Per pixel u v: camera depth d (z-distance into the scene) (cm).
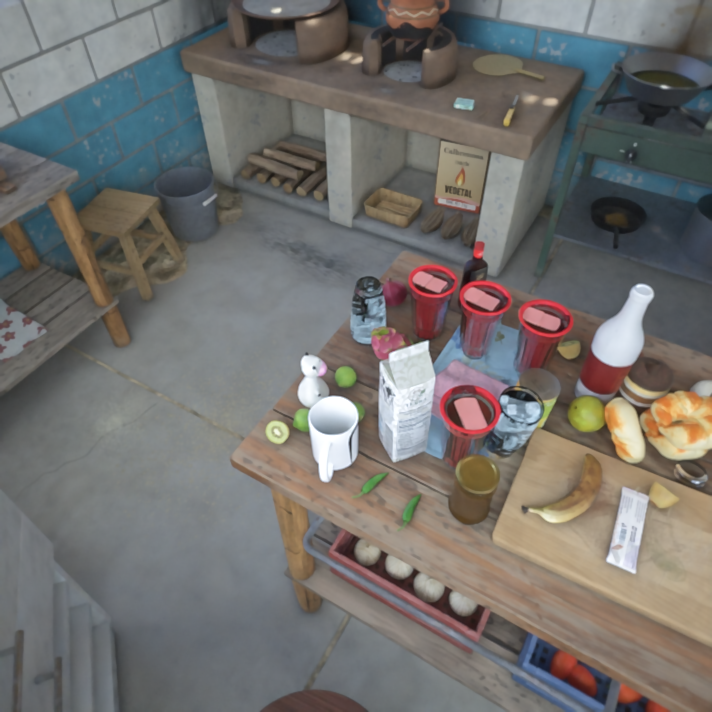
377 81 249.6
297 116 345.6
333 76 253.6
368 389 118.3
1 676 90.9
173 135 298.5
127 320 255.6
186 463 206.3
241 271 277.1
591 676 129.9
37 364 208.1
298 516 124.7
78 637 140.3
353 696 156.7
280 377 232.5
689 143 201.5
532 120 224.0
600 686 132.7
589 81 260.2
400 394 91.5
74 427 217.5
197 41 289.1
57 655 123.9
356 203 292.0
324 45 260.2
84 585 177.8
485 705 154.9
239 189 325.0
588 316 131.6
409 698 156.2
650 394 109.1
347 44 273.8
